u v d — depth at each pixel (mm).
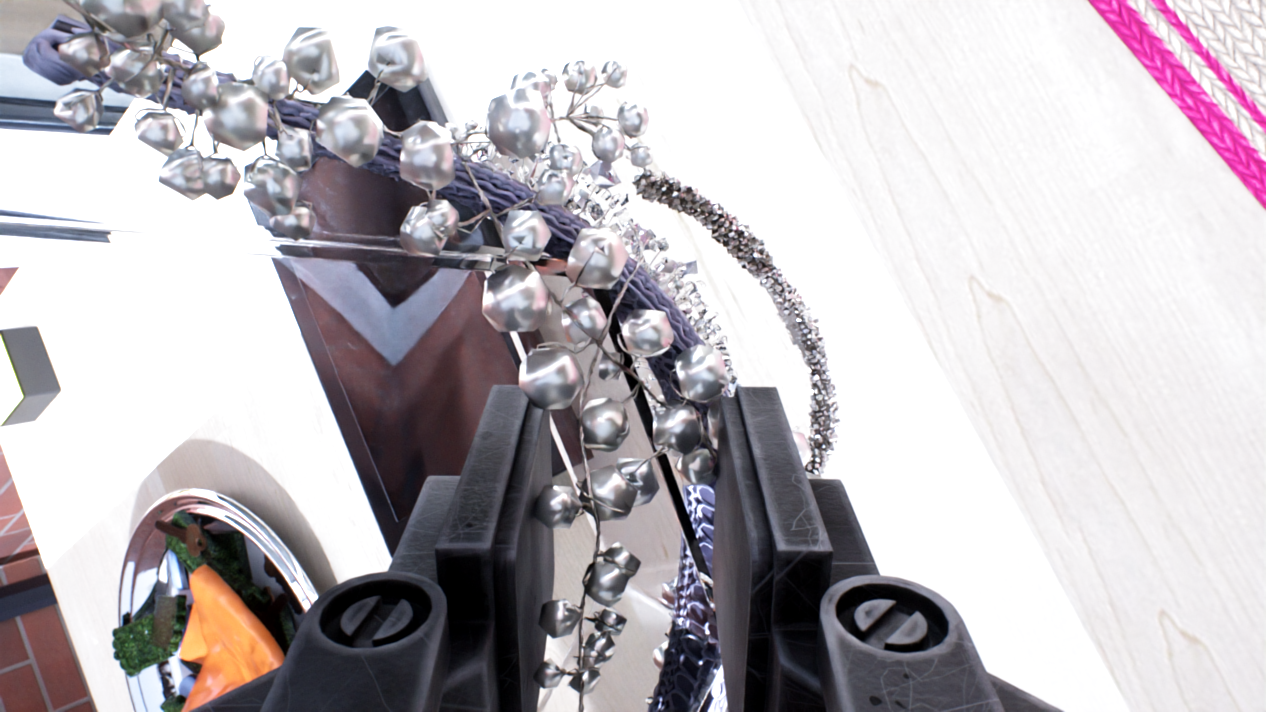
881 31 390
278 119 88
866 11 393
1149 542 357
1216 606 347
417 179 95
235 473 702
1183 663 356
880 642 79
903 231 395
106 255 768
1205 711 354
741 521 96
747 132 430
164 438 753
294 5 597
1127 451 358
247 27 626
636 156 117
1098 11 343
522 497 96
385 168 105
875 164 399
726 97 434
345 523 634
